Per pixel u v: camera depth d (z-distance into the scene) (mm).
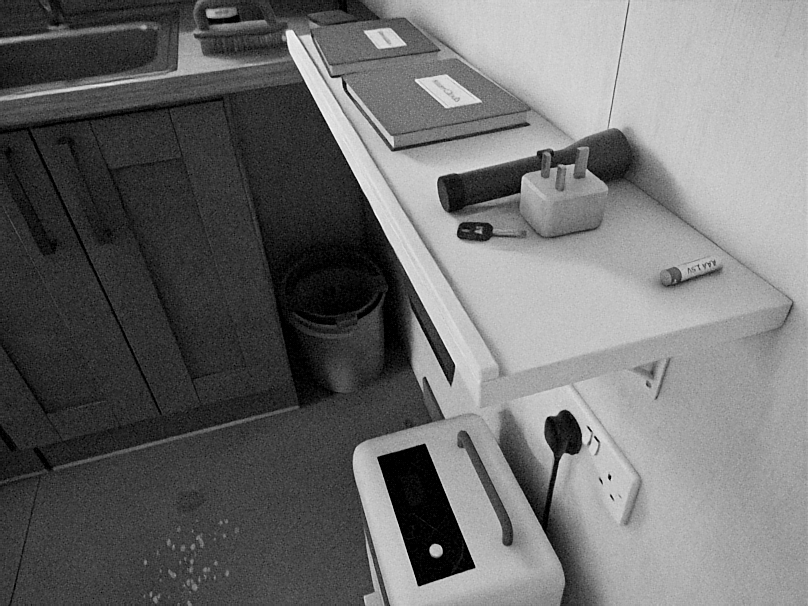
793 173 345
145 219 1095
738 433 439
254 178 1725
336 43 823
